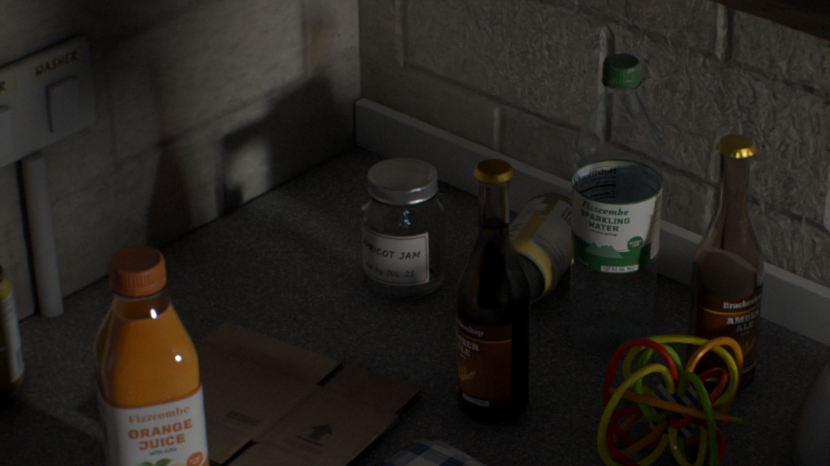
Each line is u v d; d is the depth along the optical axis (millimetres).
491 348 1754
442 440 1778
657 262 1999
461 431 1789
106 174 1937
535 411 1816
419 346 1894
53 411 1799
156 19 1917
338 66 2139
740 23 1839
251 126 2069
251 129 2070
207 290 1963
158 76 1945
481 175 1690
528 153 2070
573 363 1877
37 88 1818
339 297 1958
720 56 1868
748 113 1875
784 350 1902
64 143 1882
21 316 1916
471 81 2078
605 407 1765
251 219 2072
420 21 2088
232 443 1753
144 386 1575
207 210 2062
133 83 1923
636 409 1741
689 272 1978
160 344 1571
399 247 1922
